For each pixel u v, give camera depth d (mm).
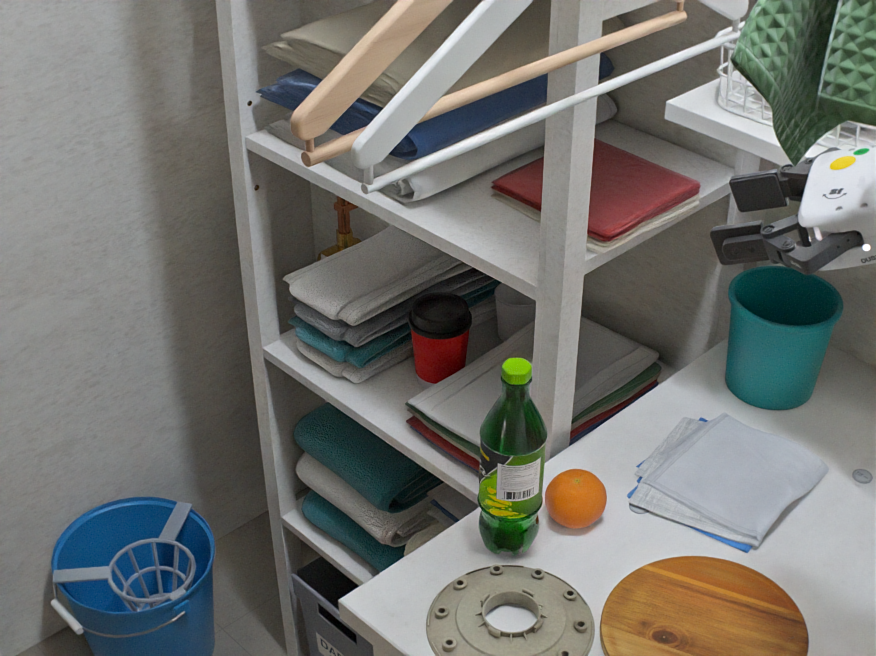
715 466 1298
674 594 1146
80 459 2127
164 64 1899
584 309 1832
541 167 1451
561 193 1184
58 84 1775
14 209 1814
